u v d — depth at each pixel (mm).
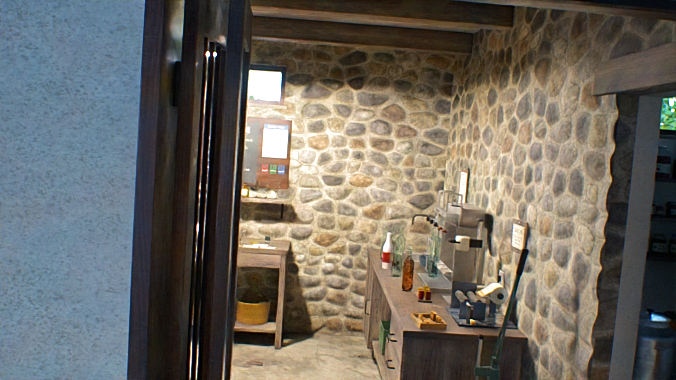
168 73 1079
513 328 3476
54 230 1054
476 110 4884
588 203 2736
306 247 5926
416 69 5829
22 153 1043
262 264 5365
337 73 5796
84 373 1074
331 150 5865
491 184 4317
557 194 3107
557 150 3158
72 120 1041
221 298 1149
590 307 2656
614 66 2490
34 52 1031
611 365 2605
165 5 1025
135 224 1047
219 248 1141
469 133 5033
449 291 4256
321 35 5081
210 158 1340
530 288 3369
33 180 1046
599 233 2598
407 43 5106
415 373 3355
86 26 1030
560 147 3123
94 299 1065
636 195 2553
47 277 1059
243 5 1110
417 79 5833
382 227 5930
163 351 1185
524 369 3401
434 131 5872
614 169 2542
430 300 3963
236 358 5150
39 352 1069
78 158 1046
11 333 1065
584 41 2905
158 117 1036
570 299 2838
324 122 5842
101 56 1034
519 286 3564
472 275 4248
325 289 5954
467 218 4231
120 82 1038
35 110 1038
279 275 5397
